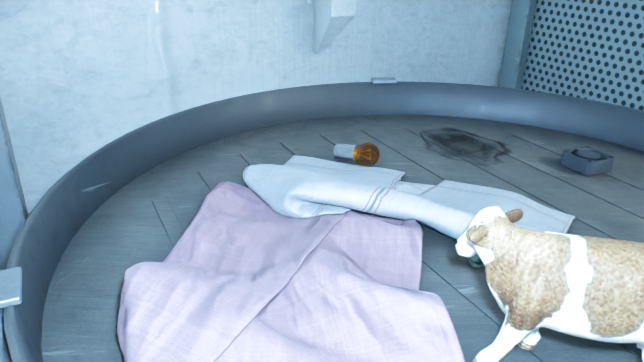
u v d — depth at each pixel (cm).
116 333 29.9
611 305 23.7
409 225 39.0
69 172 40.0
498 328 30.8
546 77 77.9
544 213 42.5
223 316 27.2
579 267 24.1
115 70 59.2
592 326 24.3
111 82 59.5
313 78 70.5
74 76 57.6
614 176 50.7
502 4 79.8
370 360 27.9
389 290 28.7
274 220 40.5
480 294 33.6
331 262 31.5
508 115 65.0
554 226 40.4
